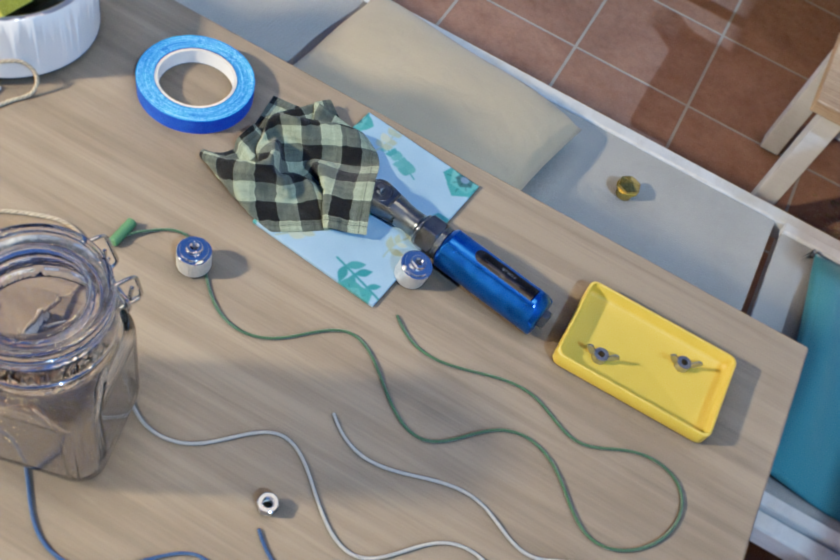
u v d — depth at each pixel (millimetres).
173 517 759
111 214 893
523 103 1547
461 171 1012
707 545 847
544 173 1627
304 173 960
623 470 868
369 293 904
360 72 1490
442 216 971
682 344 950
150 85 958
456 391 873
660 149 1711
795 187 2202
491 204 998
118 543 740
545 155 1558
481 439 853
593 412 893
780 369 966
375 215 954
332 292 900
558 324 936
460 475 831
